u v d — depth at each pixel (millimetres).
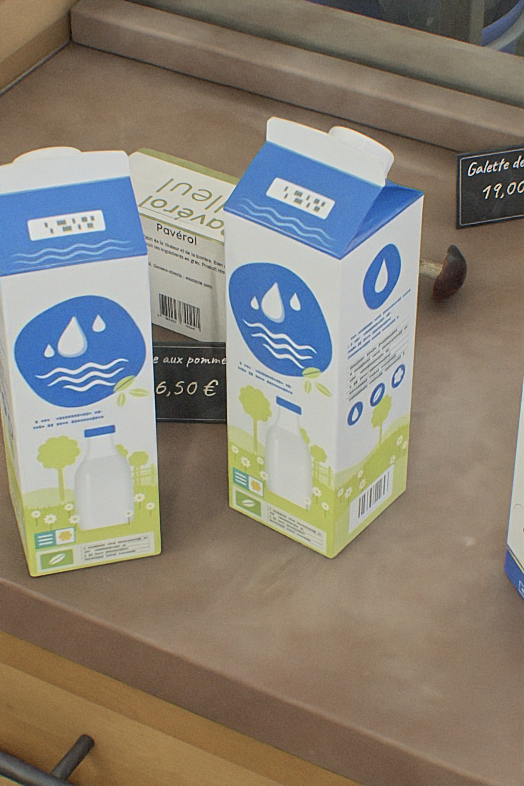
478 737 946
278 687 971
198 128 1379
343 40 1415
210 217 1153
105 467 996
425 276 1216
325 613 1010
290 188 942
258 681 974
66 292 925
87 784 1144
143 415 982
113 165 929
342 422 987
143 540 1034
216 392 1117
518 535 1003
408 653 989
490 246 1267
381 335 983
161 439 1118
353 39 1417
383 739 946
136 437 989
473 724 952
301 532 1044
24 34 1423
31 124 1384
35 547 1017
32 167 919
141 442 992
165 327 1197
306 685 972
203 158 1349
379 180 927
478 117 1333
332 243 923
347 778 1018
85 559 1032
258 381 1001
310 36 1420
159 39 1427
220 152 1355
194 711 1009
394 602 1017
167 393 1119
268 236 942
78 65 1448
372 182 930
